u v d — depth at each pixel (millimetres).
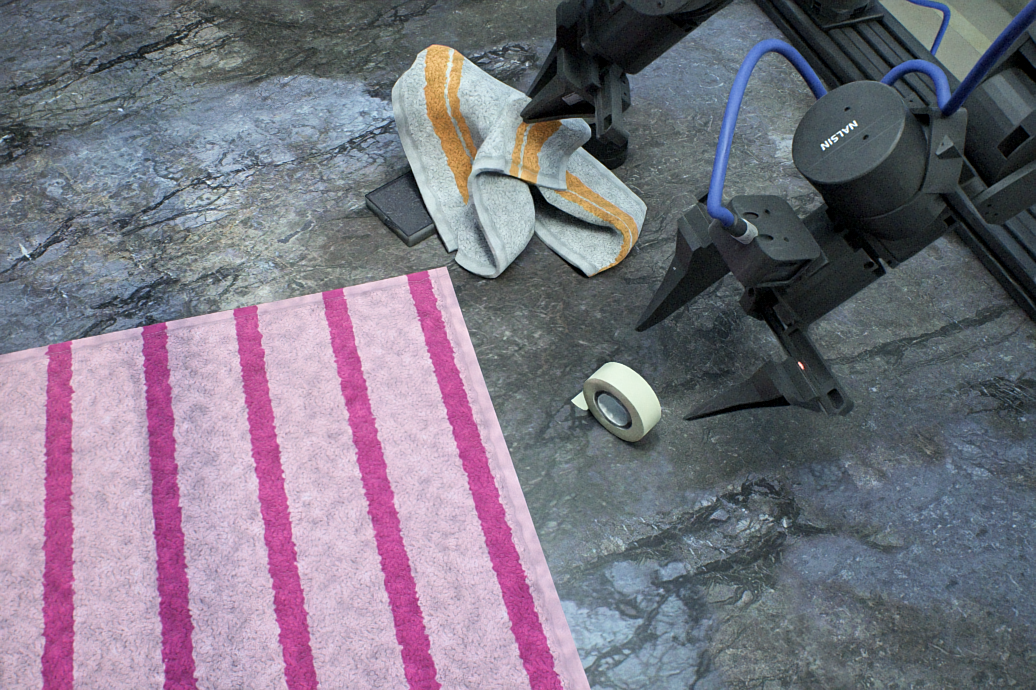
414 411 661
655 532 609
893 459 643
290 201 798
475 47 936
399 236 769
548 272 749
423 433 650
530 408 668
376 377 679
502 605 573
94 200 798
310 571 587
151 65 916
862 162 475
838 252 540
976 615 575
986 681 550
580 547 602
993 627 570
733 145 846
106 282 741
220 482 626
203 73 908
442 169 769
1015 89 495
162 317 719
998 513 618
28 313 721
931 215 513
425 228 762
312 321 712
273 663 551
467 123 732
